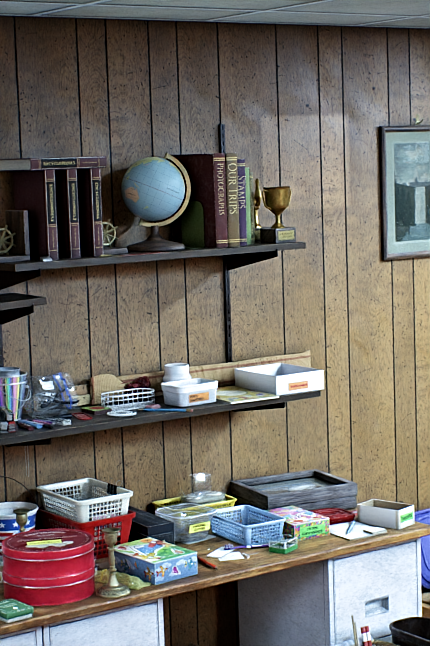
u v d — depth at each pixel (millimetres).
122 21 4442
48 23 4299
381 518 4459
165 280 4596
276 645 4520
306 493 4610
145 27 4490
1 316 4244
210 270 4691
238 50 4694
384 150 5050
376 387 5130
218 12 4371
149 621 3927
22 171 4189
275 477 4835
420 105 5156
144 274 4550
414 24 5008
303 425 4955
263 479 4816
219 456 4763
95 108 4409
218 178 4368
